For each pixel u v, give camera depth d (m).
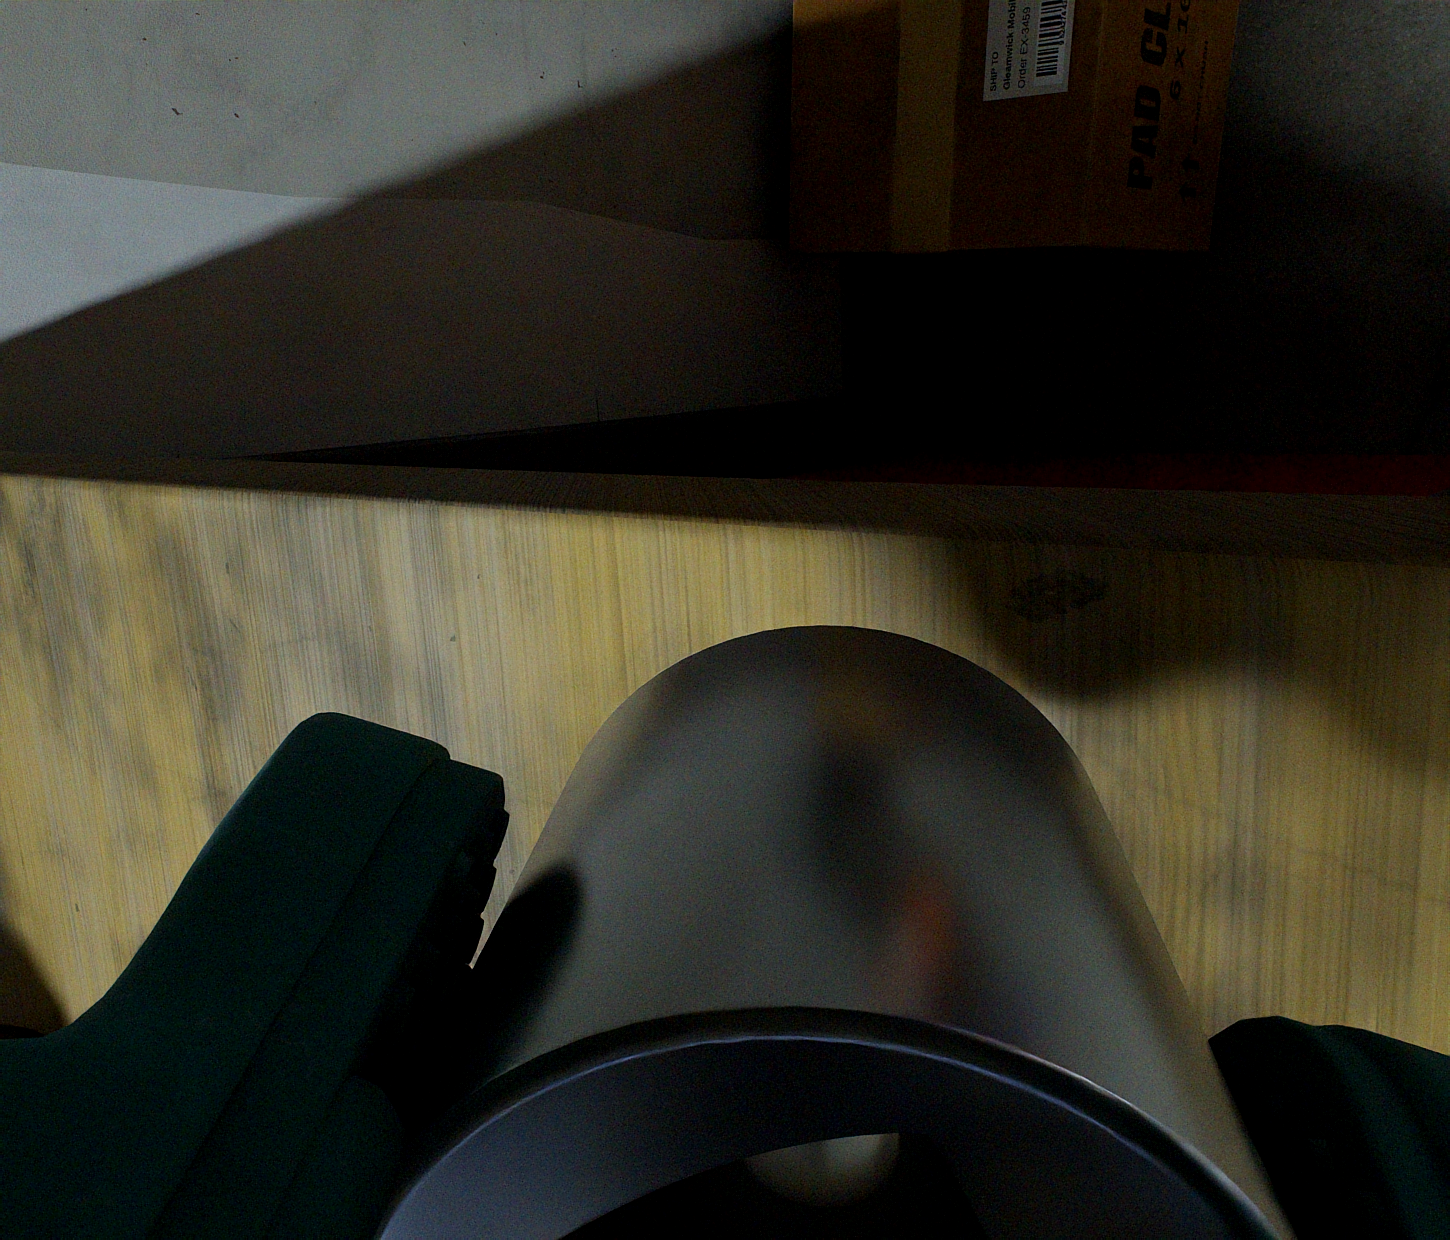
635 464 0.815
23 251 0.598
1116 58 0.809
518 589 0.198
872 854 0.055
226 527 0.255
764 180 0.987
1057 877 0.059
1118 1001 0.051
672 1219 0.069
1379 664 0.117
